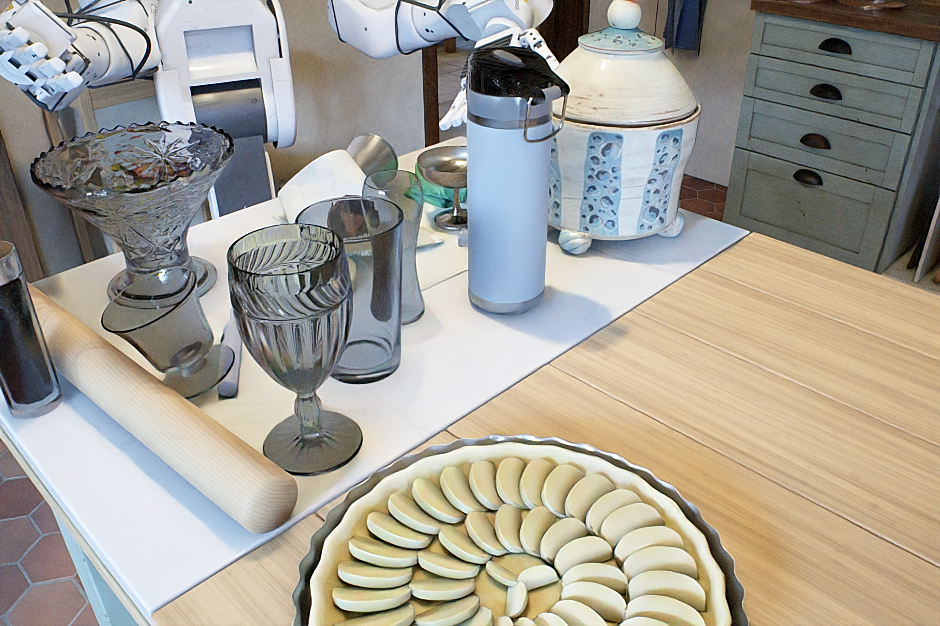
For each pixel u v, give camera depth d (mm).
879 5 2297
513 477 580
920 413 678
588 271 900
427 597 489
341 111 2837
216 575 532
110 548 552
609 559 522
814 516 576
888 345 769
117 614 989
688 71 3372
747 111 2636
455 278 887
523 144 716
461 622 478
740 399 697
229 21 1250
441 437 656
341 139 2884
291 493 564
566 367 740
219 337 785
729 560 512
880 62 2285
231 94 1323
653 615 476
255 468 554
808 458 630
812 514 578
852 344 771
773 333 788
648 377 726
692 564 511
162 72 1244
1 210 1973
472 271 807
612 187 878
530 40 1040
